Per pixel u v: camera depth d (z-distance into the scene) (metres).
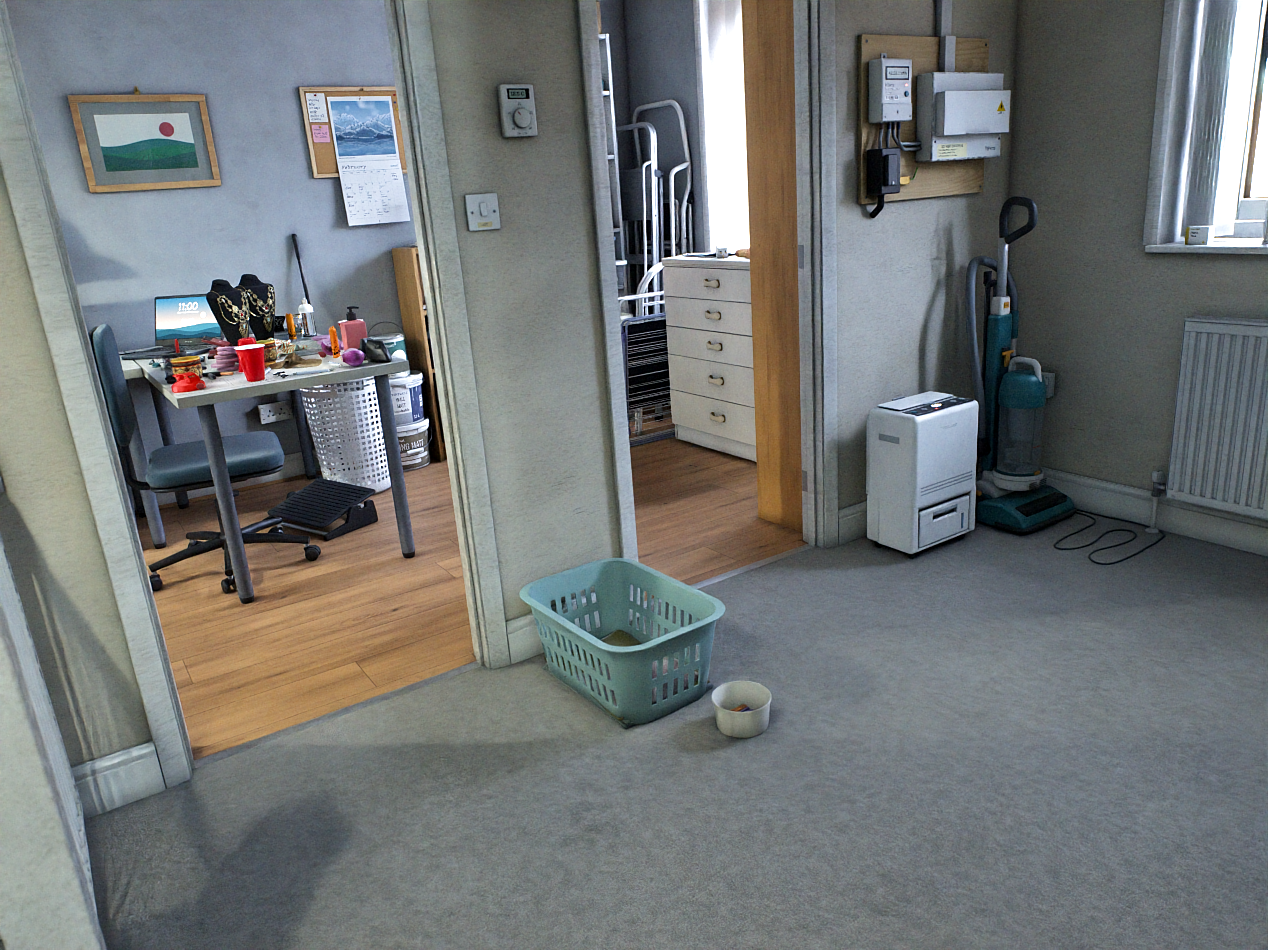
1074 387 3.332
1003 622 2.608
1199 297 2.911
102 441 1.911
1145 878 1.649
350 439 4.411
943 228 3.220
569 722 2.274
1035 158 3.260
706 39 4.574
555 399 2.500
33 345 1.816
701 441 4.559
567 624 2.267
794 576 3.014
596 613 2.710
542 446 2.508
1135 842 1.737
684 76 4.738
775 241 3.149
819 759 2.056
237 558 3.072
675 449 4.587
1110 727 2.092
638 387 4.669
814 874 1.717
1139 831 1.764
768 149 3.078
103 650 2.005
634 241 5.393
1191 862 1.678
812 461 3.153
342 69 4.310
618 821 1.903
